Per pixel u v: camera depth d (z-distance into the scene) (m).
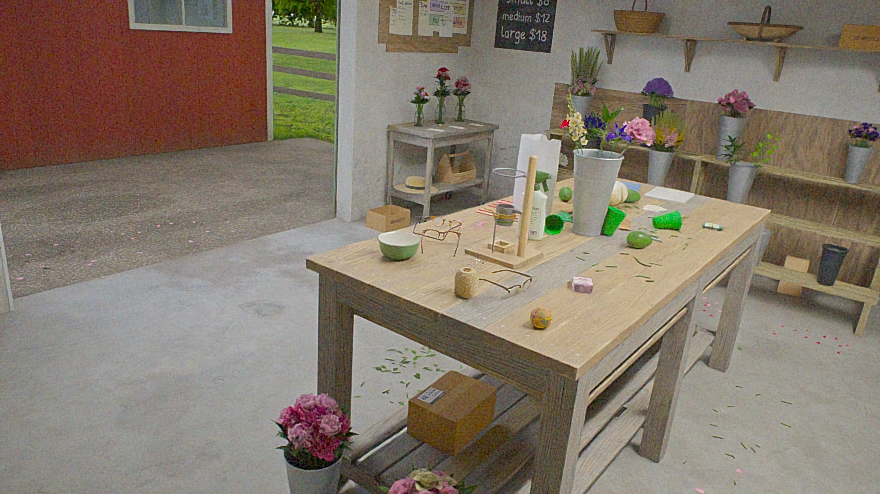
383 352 3.361
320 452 1.930
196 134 7.668
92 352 3.143
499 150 6.378
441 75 5.543
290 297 3.921
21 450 2.435
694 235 2.698
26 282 3.841
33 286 3.796
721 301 4.385
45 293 3.720
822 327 4.097
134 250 4.462
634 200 3.114
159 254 4.426
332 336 2.158
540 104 5.987
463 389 2.468
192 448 2.520
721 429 2.921
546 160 2.691
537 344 1.648
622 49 5.401
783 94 4.738
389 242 2.213
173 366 3.077
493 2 6.058
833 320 4.219
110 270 4.104
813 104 4.634
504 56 6.112
